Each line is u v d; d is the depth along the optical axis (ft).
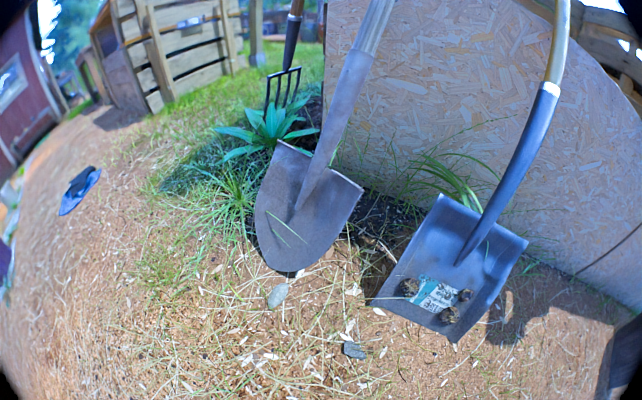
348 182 1.117
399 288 1.315
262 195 1.478
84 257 1.330
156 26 2.141
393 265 1.565
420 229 1.190
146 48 2.369
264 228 1.535
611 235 0.645
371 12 0.728
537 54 0.546
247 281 1.449
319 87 3.693
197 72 3.836
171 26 2.551
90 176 2.030
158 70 2.870
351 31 1.062
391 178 1.873
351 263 1.471
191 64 3.565
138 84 2.780
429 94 1.159
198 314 1.239
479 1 0.546
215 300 1.303
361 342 1.079
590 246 0.918
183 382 0.878
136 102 3.457
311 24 8.164
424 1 0.717
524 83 0.727
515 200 1.303
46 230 1.396
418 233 1.198
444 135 1.316
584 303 0.963
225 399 0.862
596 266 0.917
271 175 1.434
